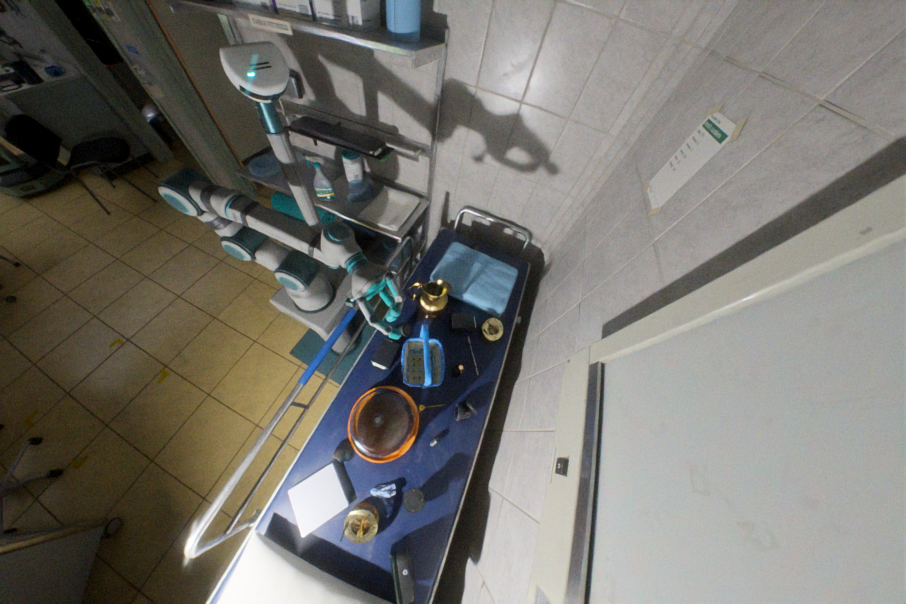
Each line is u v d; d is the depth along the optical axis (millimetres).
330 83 1120
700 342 257
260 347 1625
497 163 1134
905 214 130
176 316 1636
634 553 223
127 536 1005
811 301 173
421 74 952
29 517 955
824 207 233
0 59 1652
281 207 1598
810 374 158
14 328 1383
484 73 871
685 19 577
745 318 220
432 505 721
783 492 146
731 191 363
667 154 588
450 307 1133
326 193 1277
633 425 299
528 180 1139
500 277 1165
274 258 728
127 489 1099
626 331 375
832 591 108
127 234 1940
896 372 120
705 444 209
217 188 550
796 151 280
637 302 496
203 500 1143
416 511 650
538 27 714
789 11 351
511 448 789
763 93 358
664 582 187
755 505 157
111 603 875
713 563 164
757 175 326
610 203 835
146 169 2277
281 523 639
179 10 847
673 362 281
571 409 430
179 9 846
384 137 1235
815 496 131
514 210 1300
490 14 733
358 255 591
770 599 128
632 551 225
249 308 1764
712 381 227
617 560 235
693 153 487
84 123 1925
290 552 607
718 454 195
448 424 859
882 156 196
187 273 1834
